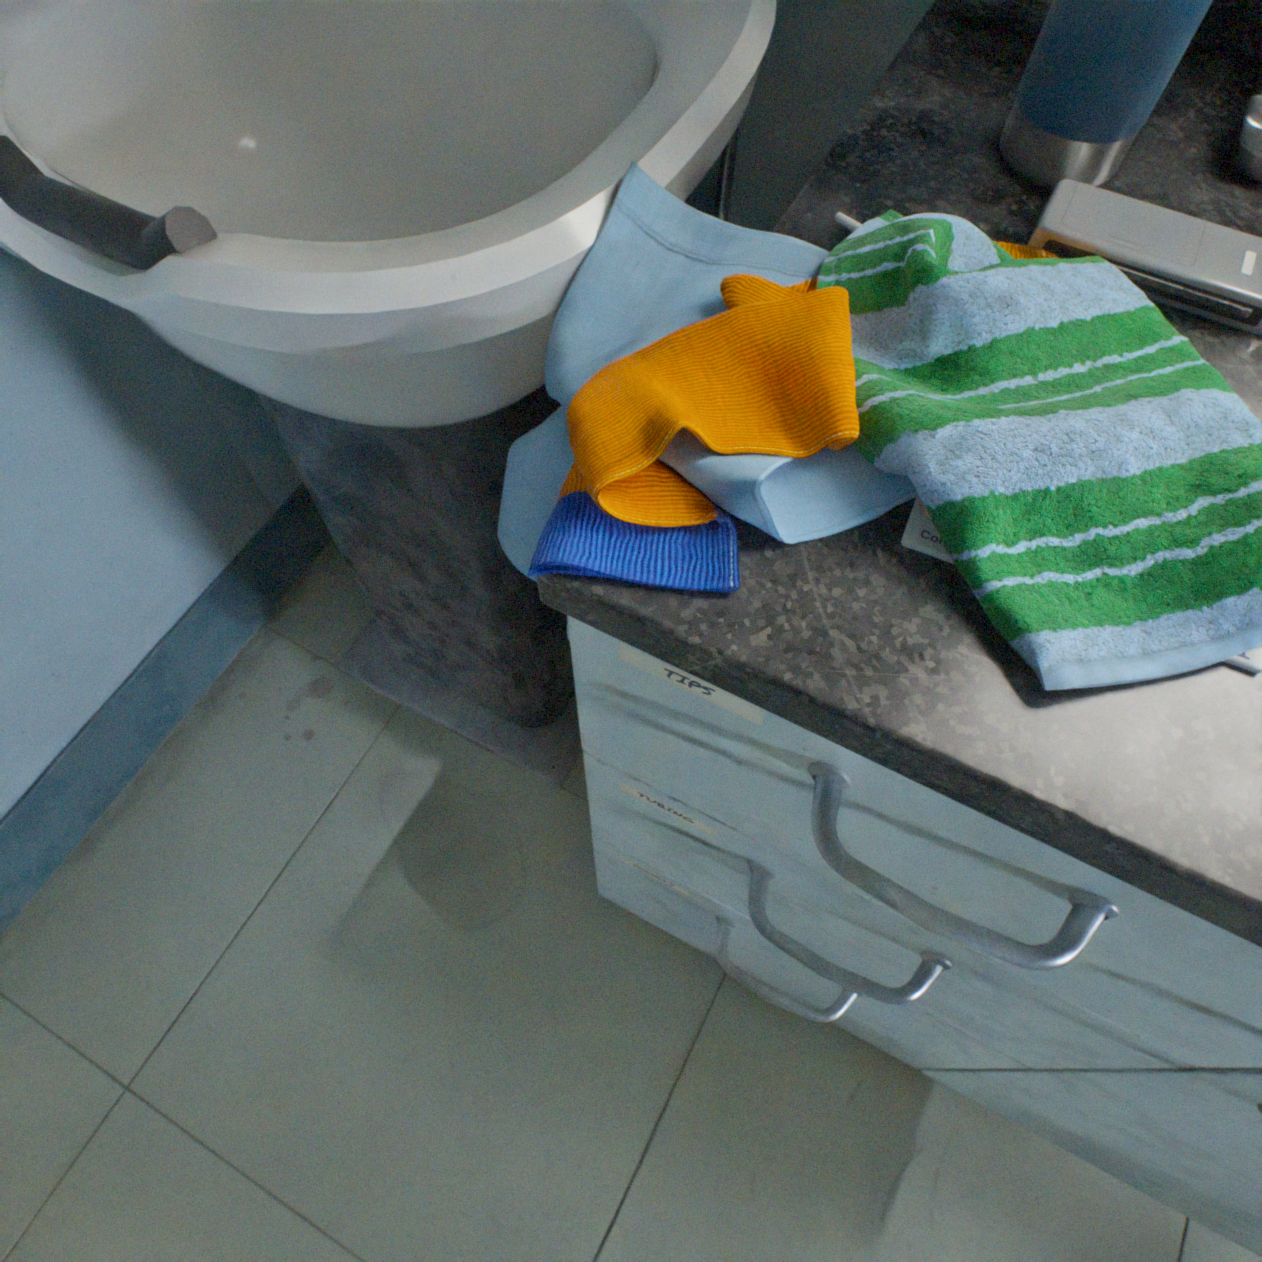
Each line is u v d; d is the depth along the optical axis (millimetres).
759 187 820
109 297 438
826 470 362
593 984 1062
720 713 395
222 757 1205
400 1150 972
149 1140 974
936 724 311
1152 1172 753
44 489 879
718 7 526
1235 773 302
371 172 727
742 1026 1038
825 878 520
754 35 511
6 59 528
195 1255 921
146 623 1097
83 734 1067
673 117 461
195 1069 1011
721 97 480
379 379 510
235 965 1069
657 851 680
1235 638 317
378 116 732
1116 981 422
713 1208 945
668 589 339
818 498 357
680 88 482
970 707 315
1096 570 329
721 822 536
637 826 646
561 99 660
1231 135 496
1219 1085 472
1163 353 368
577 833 1156
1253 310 403
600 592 338
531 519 480
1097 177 459
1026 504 328
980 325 360
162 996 1051
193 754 1207
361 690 1258
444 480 711
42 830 1072
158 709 1177
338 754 1209
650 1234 933
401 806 1173
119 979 1060
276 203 705
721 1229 936
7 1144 970
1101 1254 923
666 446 335
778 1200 949
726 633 329
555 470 426
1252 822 293
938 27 554
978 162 480
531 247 411
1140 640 320
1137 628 322
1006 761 304
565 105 661
